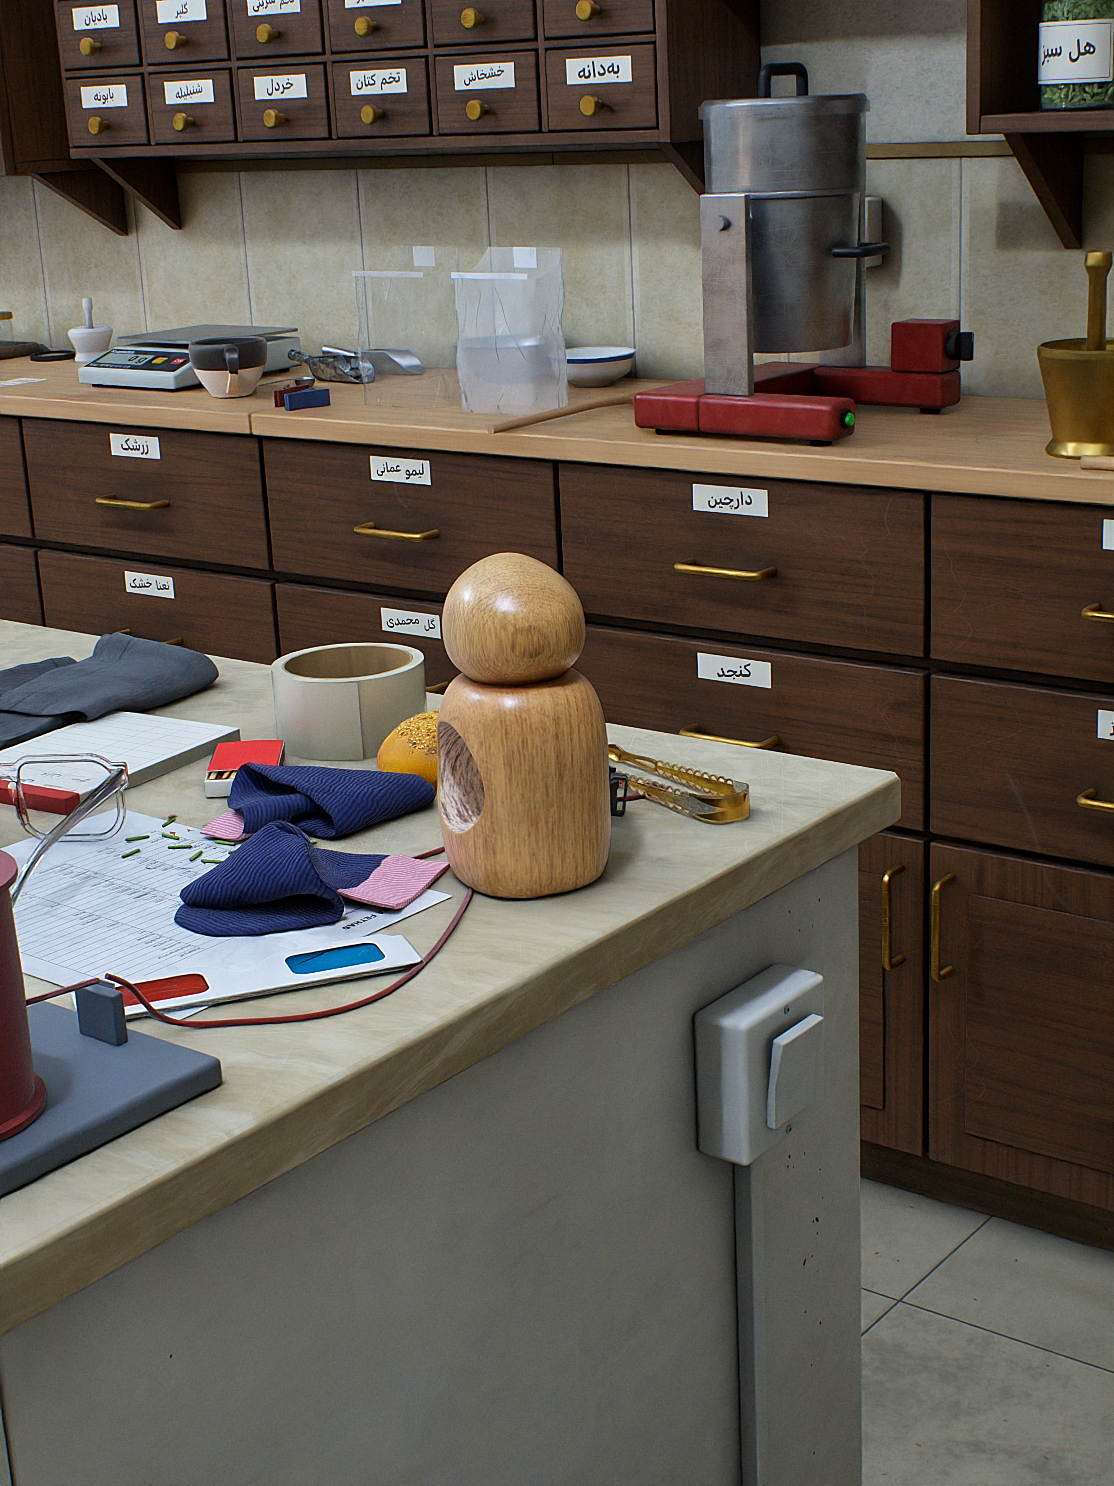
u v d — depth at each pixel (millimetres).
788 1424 1247
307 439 2795
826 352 2637
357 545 2806
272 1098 844
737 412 2418
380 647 1330
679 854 1089
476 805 1067
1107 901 2270
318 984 948
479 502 2659
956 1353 2273
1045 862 2310
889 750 2387
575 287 3029
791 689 2446
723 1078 1096
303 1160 850
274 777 1162
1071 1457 2095
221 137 3104
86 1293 795
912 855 2405
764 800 1164
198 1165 803
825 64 2703
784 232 2412
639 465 2478
